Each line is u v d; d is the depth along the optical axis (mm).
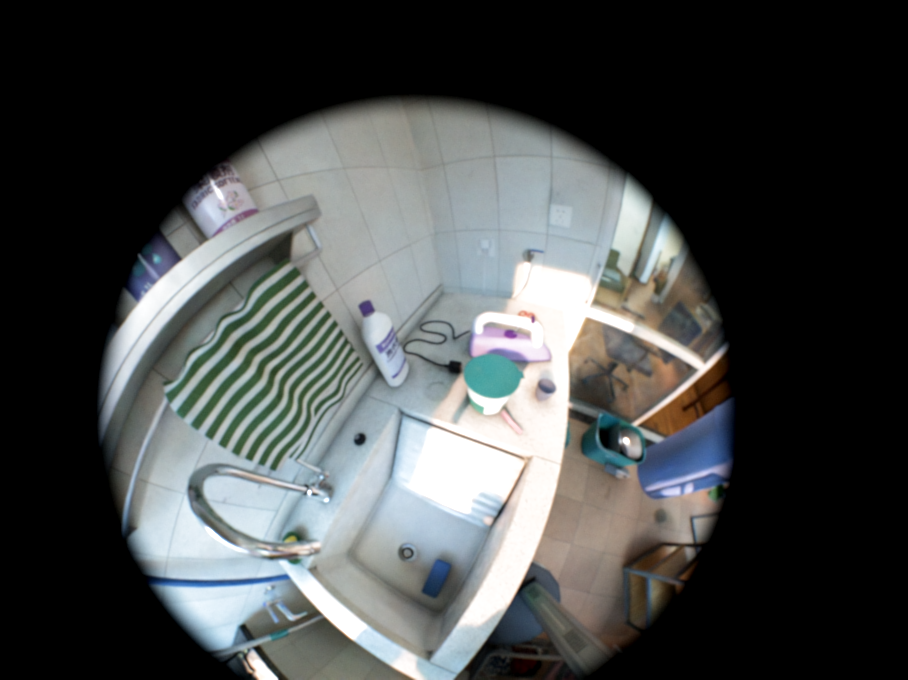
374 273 449
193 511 86
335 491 434
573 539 765
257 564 326
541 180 233
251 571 303
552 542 807
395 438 577
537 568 603
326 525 389
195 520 181
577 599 536
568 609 521
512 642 409
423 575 444
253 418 185
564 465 1025
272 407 200
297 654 291
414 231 497
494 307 675
